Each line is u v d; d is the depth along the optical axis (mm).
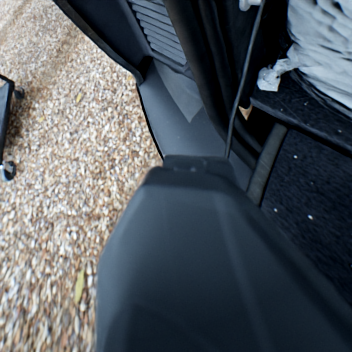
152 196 60
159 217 58
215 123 325
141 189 62
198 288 54
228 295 52
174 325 54
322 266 248
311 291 51
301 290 50
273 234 56
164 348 52
